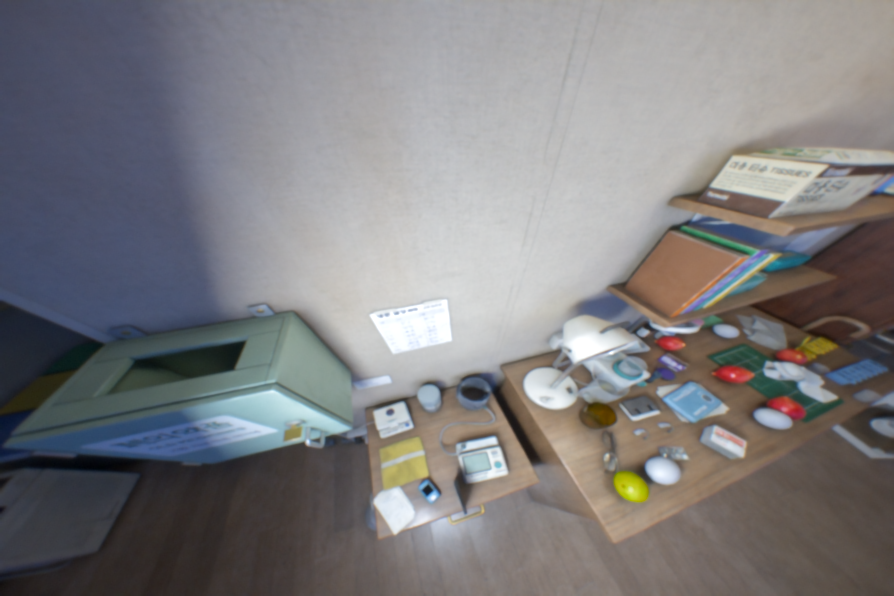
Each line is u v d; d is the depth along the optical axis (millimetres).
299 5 156
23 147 169
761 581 775
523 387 765
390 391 769
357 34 175
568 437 638
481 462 643
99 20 138
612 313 773
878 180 310
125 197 211
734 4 219
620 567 822
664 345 858
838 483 998
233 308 346
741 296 561
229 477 1070
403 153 251
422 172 272
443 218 328
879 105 379
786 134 374
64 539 779
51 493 790
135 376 336
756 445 603
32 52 139
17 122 159
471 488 627
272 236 281
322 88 194
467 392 868
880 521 886
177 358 374
